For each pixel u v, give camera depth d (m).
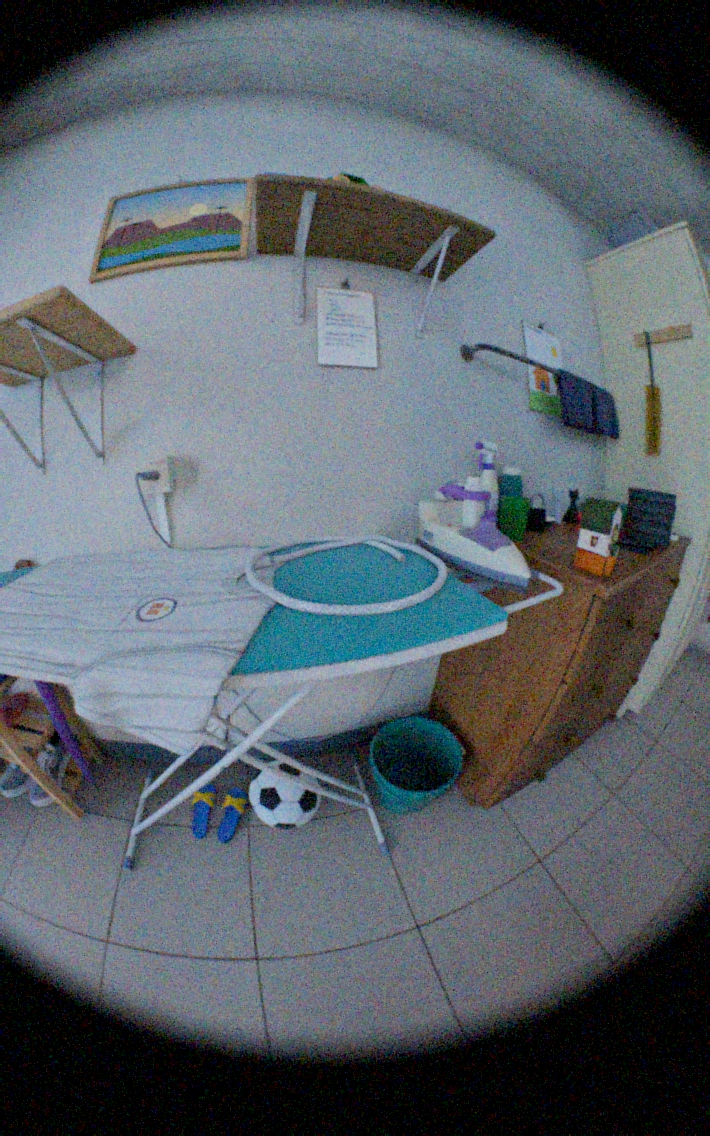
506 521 0.553
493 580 0.365
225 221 0.397
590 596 0.331
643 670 0.596
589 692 0.410
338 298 0.506
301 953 0.182
